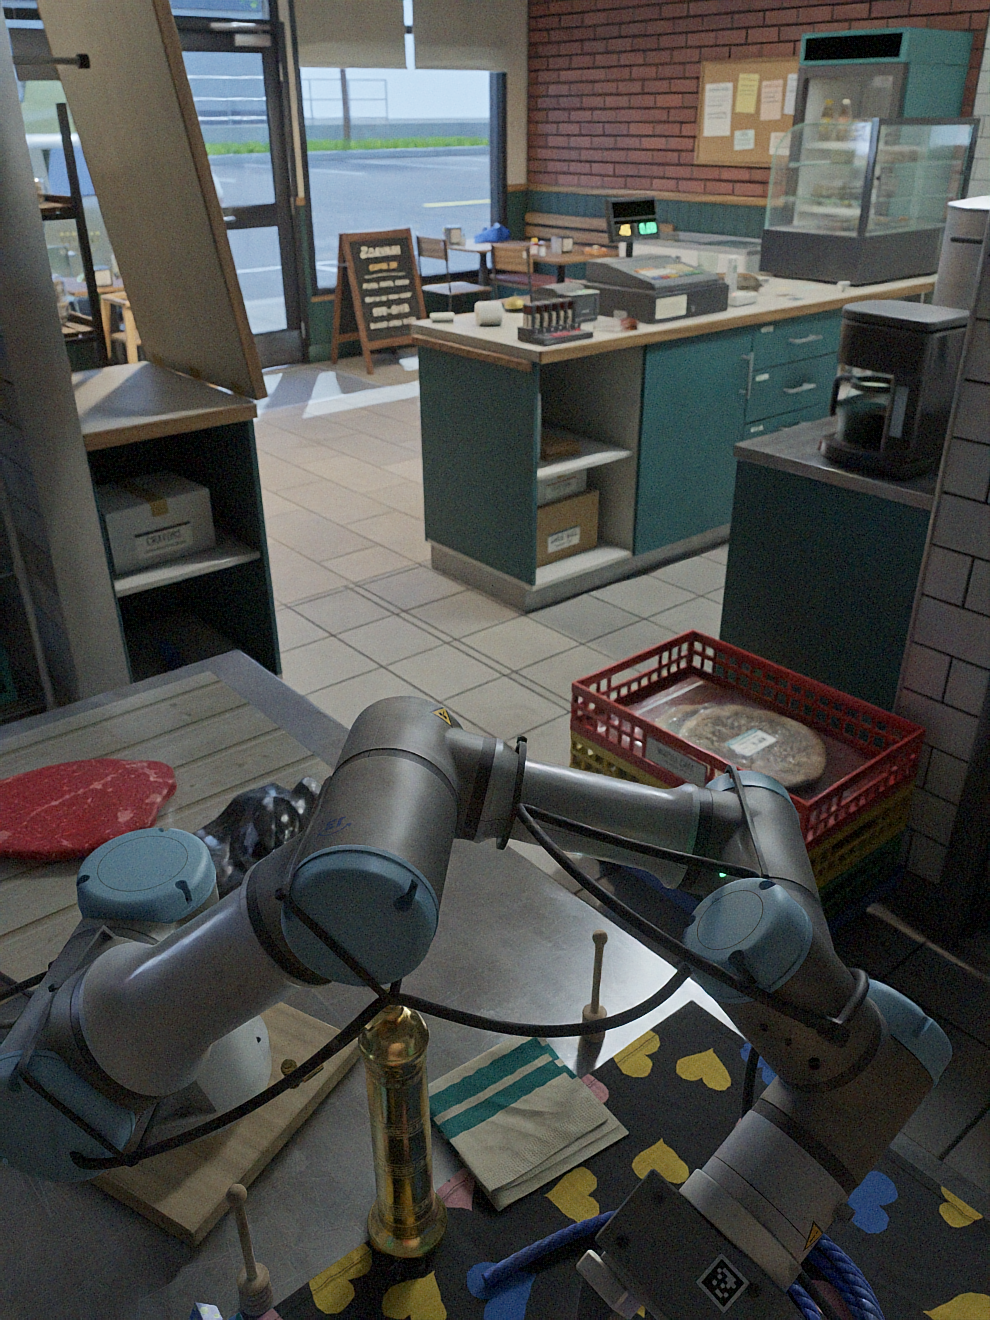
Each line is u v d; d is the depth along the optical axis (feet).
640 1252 1.694
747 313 12.510
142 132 8.211
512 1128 2.530
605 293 12.236
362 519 15.042
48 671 8.826
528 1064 2.702
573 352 10.881
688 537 13.324
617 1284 1.722
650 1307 1.692
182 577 9.105
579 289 11.981
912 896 7.391
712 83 21.628
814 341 13.561
